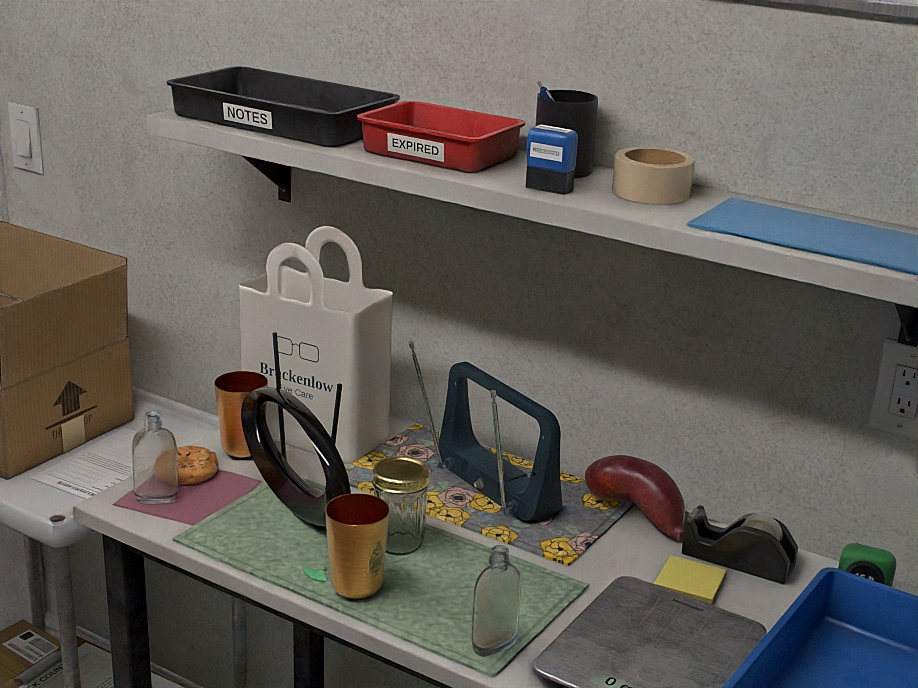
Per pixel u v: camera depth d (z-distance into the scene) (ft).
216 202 7.263
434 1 6.100
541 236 6.180
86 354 7.146
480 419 6.722
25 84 7.817
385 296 6.375
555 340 6.320
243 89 6.788
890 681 4.949
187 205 7.393
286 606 5.322
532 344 6.401
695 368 5.952
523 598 5.351
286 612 5.333
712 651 4.973
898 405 5.459
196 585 8.412
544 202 5.343
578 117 5.563
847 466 5.695
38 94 7.782
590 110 5.584
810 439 5.751
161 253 7.630
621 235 5.197
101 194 7.754
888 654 5.106
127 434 7.414
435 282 6.606
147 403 7.785
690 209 5.314
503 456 6.486
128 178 7.586
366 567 5.191
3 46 7.819
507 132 5.798
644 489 5.865
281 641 8.126
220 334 7.572
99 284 7.048
